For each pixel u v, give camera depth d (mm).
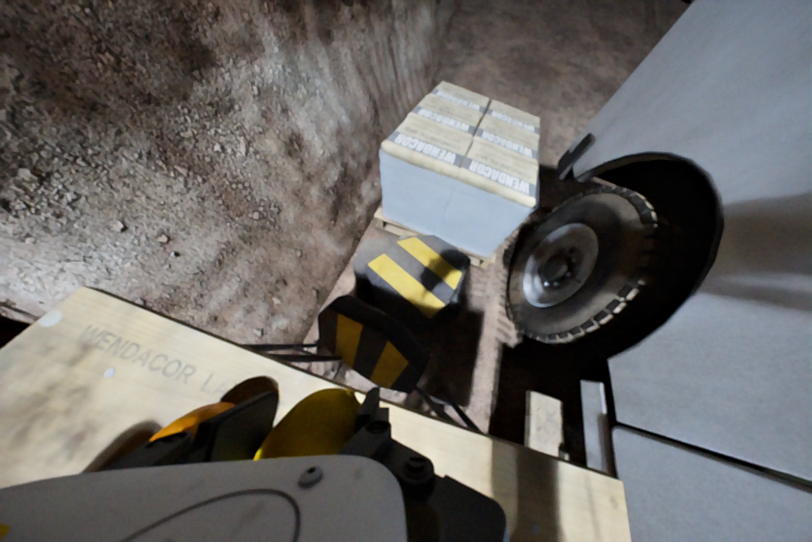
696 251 492
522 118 1142
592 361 1113
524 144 983
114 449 161
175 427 136
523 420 912
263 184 728
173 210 525
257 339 739
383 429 67
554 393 994
